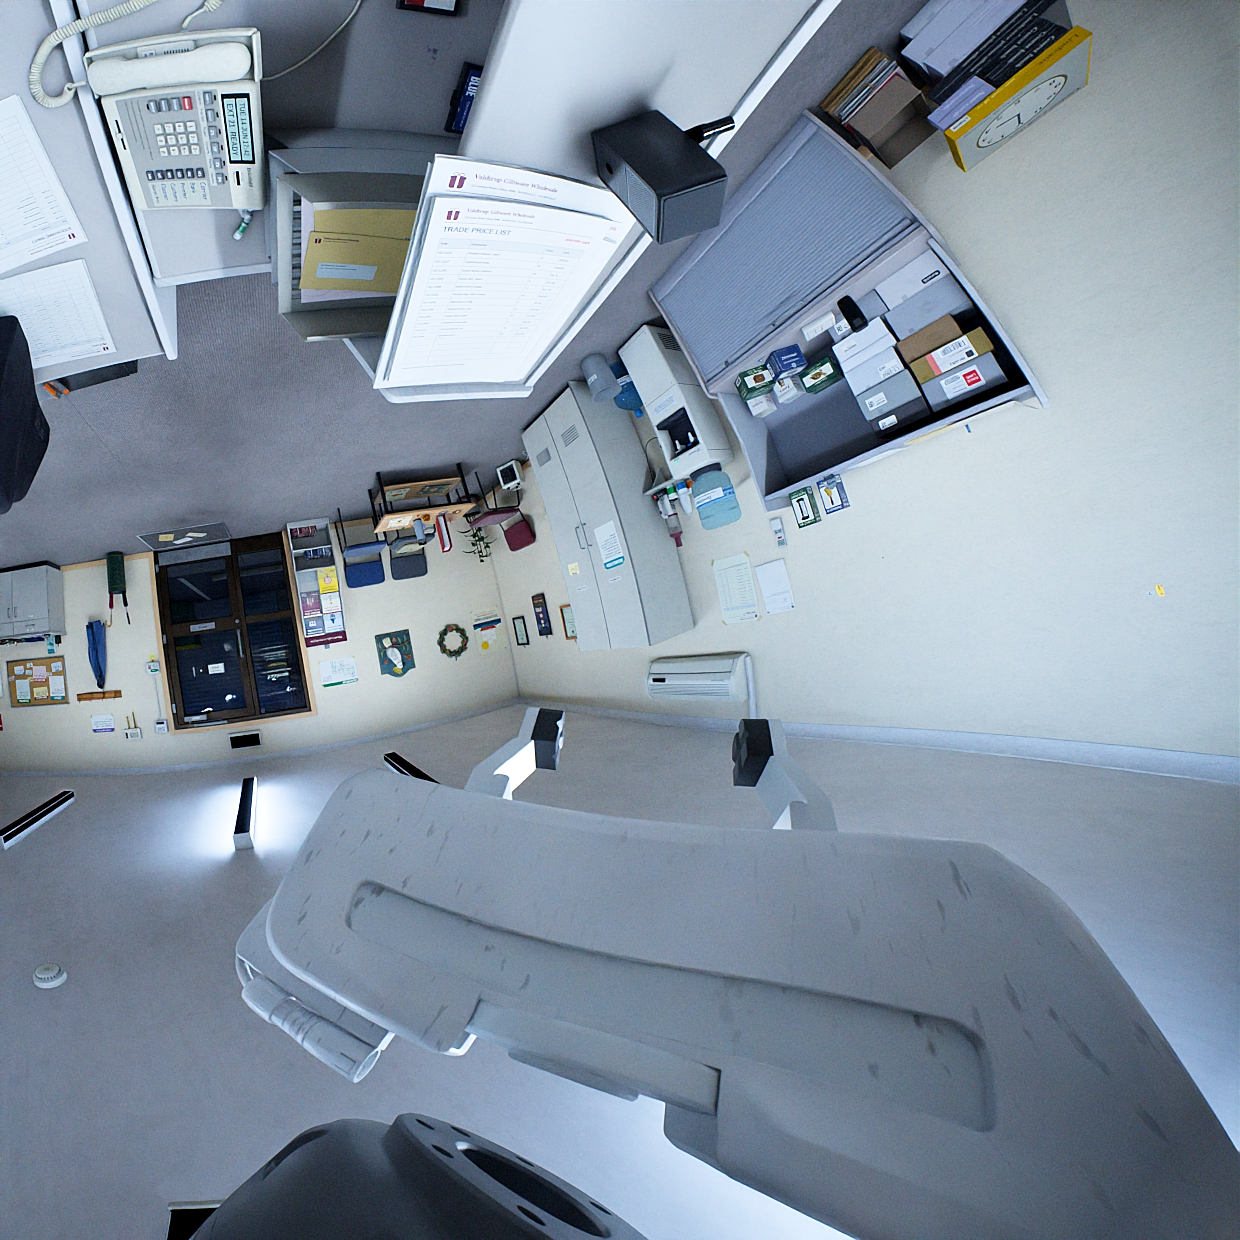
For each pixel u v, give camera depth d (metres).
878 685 0.833
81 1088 0.488
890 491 0.772
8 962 0.975
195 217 0.567
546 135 0.217
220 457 3.004
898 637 0.755
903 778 0.544
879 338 0.583
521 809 0.099
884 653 0.818
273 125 0.423
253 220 0.595
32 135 0.350
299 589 4.747
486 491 4.839
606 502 2.387
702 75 0.121
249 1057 0.664
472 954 0.070
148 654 4.714
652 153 0.173
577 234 0.308
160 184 0.452
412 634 4.882
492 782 0.119
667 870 0.062
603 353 2.191
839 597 1.078
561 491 2.856
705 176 0.152
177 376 2.024
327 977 0.075
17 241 0.520
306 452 3.167
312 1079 0.574
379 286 0.599
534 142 0.226
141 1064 0.609
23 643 4.658
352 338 0.642
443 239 0.328
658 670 2.373
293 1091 0.538
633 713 2.779
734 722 1.758
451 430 3.133
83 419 2.182
